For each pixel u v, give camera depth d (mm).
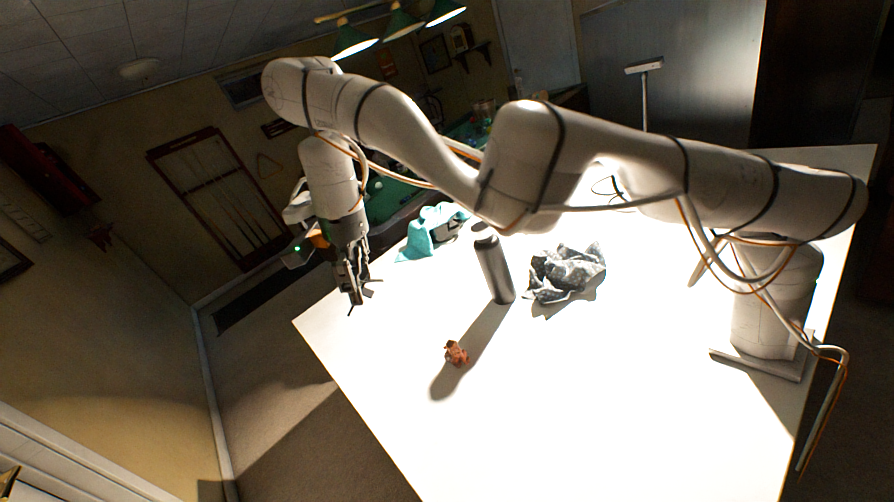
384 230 1551
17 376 1002
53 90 2316
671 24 1280
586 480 511
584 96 2511
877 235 1127
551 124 240
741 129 1244
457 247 1268
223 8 2210
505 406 660
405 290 1151
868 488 886
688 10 1208
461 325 901
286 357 2383
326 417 1781
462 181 313
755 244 397
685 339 639
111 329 1741
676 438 513
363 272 604
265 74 371
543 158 245
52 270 1661
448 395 730
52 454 919
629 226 990
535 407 636
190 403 1908
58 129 2898
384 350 931
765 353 538
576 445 556
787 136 1324
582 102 2539
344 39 1833
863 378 1083
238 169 3804
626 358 651
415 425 699
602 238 990
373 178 2735
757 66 1112
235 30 2715
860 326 1210
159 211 3440
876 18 1248
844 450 962
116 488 1027
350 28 1862
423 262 1269
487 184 274
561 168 249
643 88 1172
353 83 346
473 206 299
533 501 513
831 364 1147
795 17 1088
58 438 946
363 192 482
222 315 3421
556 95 2683
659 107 1487
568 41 3508
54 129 2883
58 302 1494
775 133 1287
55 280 1614
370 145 362
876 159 1872
